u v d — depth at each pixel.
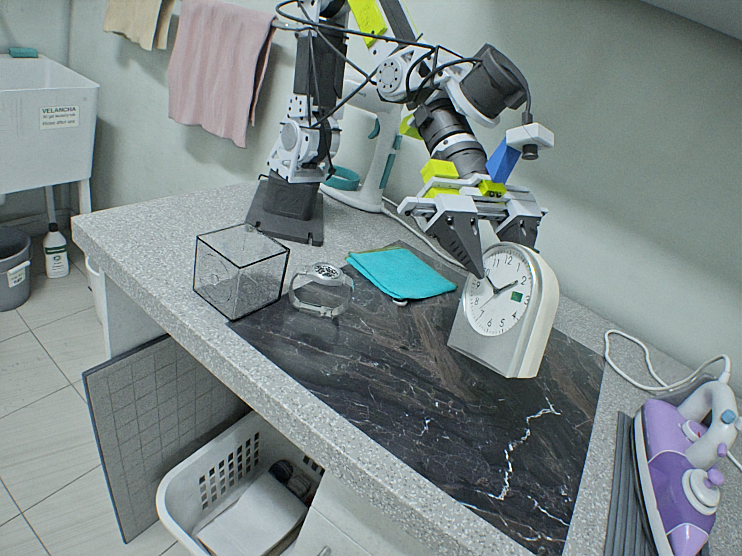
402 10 0.538
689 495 0.360
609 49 0.661
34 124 1.162
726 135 0.606
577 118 0.727
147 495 0.973
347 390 0.449
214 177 1.291
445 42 0.806
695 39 0.586
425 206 0.416
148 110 1.377
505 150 0.423
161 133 1.373
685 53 0.601
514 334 0.376
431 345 0.559
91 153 1.391
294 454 1.329
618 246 0.756
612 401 0.571
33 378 1.272
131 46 1.332
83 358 1.412
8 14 1.310
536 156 0.411
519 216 0.453
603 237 0.766
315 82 0.575
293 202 0.711
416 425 0.436
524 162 0.802
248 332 0.477
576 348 0.663
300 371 0.452
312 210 0.734
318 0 0.568
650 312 0.758
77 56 1.546
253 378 0.425
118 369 0.737
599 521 0.391
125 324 0.720
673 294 0.726
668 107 0.642
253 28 0.936
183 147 1.330
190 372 0.921
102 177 1.686
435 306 0.643
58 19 1.475
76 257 1.841
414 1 0.809
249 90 0.998
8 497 0.950
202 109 1.120
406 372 0.500
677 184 0.671
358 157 0.997
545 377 0.573
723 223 0.648
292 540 1.117
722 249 0.660
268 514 1.093
